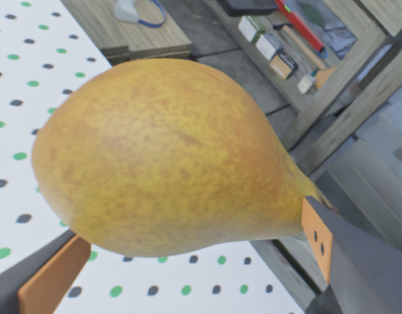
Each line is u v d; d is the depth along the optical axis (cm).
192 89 10.3
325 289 102.6
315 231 12.8
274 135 13.8
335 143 121.3
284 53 134.9
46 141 8.7
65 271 9.6
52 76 34.4
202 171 9.7
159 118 9.2
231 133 10.7
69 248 9.8
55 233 27.1
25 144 29.5
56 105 33.0
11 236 25.4
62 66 35.7
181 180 9.3
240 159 10.8
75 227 9.0
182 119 9.6
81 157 8.4
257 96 150.7
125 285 27.7
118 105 9.0
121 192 8.7
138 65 10.4
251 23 133.9
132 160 8.7
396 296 7.8
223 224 11.0
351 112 113.1
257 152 11.7
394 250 10.1
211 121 10.2
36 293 8.1
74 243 10.2
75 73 36.1
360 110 110.9
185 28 149.7
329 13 251.2
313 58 154.6
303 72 146.1
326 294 112.7
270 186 12.6
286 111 156.4
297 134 131.4
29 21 36.5
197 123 9.8
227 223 11.2
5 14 35.4
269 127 13.5
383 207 116.9
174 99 9.7
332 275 11.1
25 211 26.8
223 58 152.7
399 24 90.2
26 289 7.7
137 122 8.9
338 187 125.0
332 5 105.2
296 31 163.8
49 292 8.8
